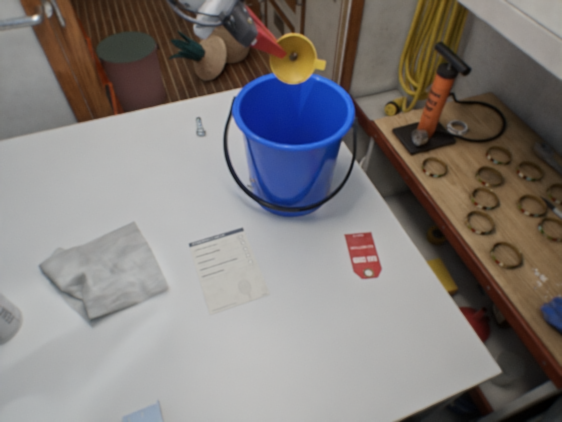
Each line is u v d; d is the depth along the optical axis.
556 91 1.139
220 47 2.507
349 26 1.525
